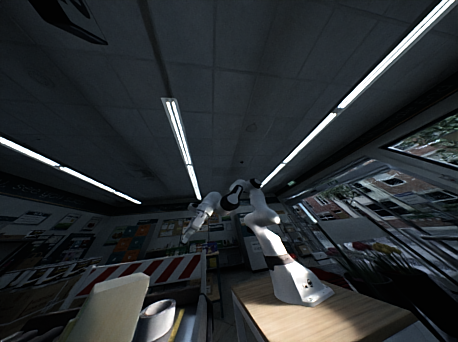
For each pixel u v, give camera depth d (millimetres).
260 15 924
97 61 1055
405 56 1271
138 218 4013
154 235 3577
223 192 4753
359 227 798
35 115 1404
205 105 1513
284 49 1116
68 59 1025
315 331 233
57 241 2568
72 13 367
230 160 2718
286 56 1164
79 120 1513
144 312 308
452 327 489
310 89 1474
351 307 285
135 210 4259
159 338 264
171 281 728
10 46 929
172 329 286
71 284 1333
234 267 3041
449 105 1502
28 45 937
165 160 2457
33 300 1049
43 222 2373
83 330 104
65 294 1275
